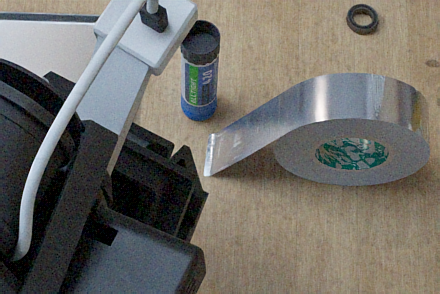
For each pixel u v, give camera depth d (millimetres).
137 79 445
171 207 524
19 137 377
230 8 737
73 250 403
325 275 647
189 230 549
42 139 384
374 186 676
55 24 725
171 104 700
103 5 736
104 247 425
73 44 718
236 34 727
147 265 421
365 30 724
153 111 697
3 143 373
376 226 663
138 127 537
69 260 402
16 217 379
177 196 519
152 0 409
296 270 648
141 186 503
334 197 672
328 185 676
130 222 432
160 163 515
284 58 720
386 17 738
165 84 707
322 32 730
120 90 452
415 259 654
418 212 669
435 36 732
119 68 446
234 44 724
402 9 742
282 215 665
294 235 659
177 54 719
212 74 641
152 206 505
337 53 723
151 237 427
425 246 658
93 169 408
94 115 465
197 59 616
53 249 397
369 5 742
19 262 412
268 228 661
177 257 422
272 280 645
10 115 377
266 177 677
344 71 716
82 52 715
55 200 424
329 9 740
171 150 533
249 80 711
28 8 733
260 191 673
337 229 662
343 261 652
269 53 721
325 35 729
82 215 406
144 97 702
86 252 424
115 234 437
